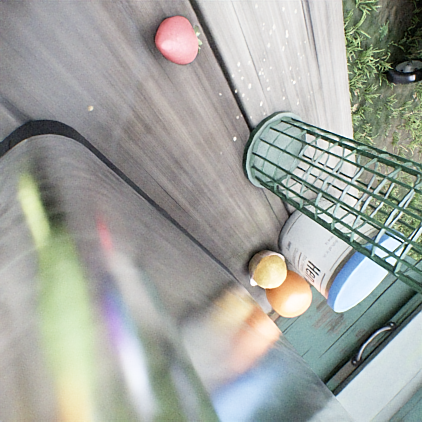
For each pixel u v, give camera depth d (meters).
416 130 1.956
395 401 0.815
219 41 0.177
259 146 0.235
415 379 0.817
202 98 0.191
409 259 0.789
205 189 0.236
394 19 1.286
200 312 0.080
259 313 0.217
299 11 0.196
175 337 0.053
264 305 0.427
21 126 0.140
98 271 0.059
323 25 0.213
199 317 0.075
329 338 0.767
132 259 0.068
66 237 0.066
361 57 1.296
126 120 0.171
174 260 0.105
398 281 0.770
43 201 0.079
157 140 0.189
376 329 0.682
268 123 0.227
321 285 0.293
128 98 0.165
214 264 0.220
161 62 0.165
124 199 0.116
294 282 0.347
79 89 0.150
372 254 0.164
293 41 0.206
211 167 0.227
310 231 0.304
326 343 0.764
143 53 0.157
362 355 0.695
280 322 0.851
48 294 0.052
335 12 0.213
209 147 0.216
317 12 0.204
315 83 0.241
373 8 1.151
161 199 0.217
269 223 0.316
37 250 0.063
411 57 1.472
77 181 0.093
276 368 0.108
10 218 0.077
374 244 0.156
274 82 0.217
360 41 1.242
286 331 0.828
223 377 0.057
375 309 0.757
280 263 0.318
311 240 0.300
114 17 0.142
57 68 0.140
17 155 0.112
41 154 0.107
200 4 0.161
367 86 1.439
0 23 0.121
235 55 0.188
